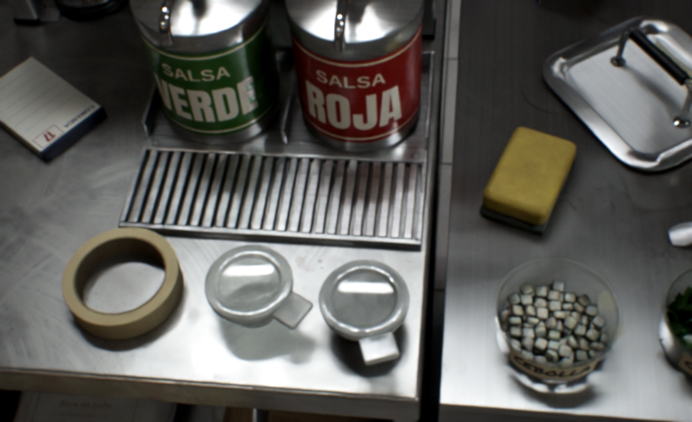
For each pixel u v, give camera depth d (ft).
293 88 3.021
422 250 2.722
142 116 3.091
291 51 3.137
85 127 3.039
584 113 2.985
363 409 2.507
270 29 2.802
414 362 2.506
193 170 2.906
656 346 2.504
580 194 2.819
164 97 2.869
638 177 2.848
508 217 2.747
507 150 2.803
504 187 2.715
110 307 2.652
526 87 3.093
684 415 2.384
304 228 2.753
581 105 3.006
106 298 2.671
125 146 3.015
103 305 2.657
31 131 3.014
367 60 2.593
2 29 3.377
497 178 2.737
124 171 2.952
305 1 2.634
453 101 7.167
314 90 2.752
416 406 2.462
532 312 2.520
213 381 2.499
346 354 2.530
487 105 3.052
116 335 2.569
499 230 2.752
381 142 2.883
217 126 2.875
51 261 2.756
